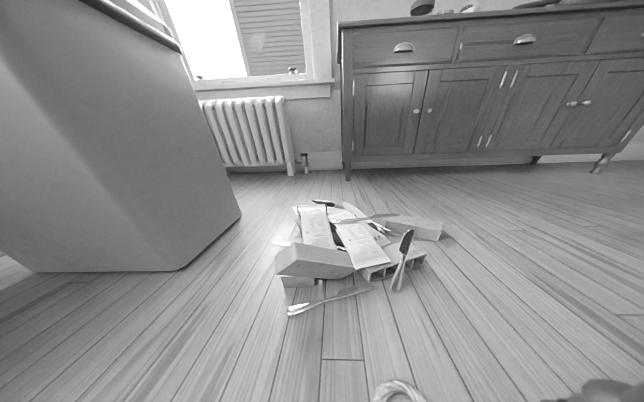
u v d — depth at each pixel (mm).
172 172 415
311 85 1286
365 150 1088
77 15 268
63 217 343
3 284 422
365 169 1567
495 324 292
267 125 1300
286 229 617
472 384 225
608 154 1066
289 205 828
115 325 316
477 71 868
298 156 1568
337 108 1374
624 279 366
